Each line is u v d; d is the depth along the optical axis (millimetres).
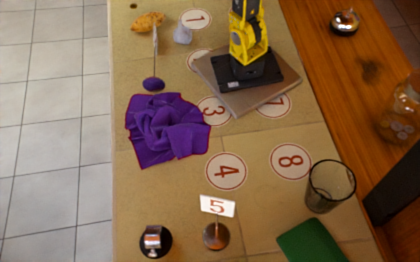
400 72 1016
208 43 1087
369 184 840
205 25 1128
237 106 938
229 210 629
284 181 844
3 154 2019
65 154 2015
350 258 753
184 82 1007
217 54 1037
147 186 840
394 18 2563
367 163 868
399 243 730
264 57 939
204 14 1154
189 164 870
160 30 1118
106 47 2452
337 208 809
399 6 2625
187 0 1191
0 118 2145
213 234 769
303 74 1019
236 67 941
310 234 751
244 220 795
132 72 1028
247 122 934
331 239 755
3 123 2127
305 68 1032
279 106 959
